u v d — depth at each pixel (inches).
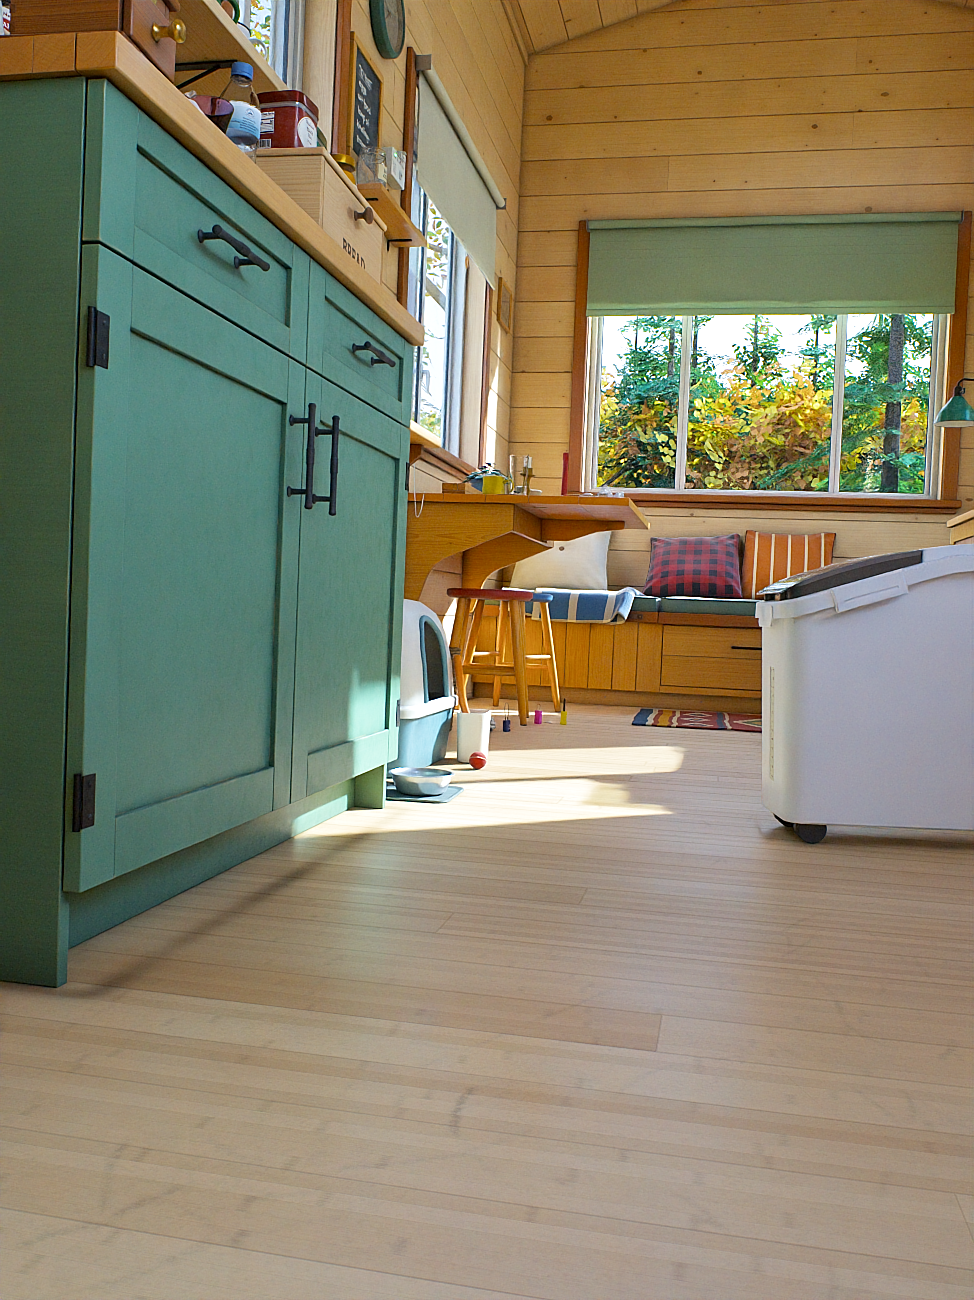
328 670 69.48
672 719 165.77
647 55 206.83
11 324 42.62
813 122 201.25
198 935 50.58
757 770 114.58
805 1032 41.72
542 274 211.82
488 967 47.83
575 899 59.83
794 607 75.59
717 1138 32.88
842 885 65.55
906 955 52.05
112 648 44.18
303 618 64.07
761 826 83.38
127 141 43.36
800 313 201.09
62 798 42.75
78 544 42.35
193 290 49.26
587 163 209.57
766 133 202.94
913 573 74.94
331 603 69.42
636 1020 42.27
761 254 202.48
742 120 203.72
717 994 45.58
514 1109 34.26
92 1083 34.77
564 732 143.27
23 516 42.73
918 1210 29.22
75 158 41.91
